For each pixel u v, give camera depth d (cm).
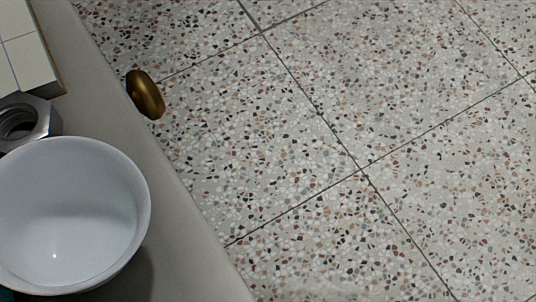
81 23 44.6
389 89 136.7
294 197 125.5
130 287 37.5
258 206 124.3
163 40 137.8
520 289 121.2
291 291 118.1
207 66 136.0
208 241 38.9
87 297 37.1
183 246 38.7
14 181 35.0
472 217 126.3
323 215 124.4
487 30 144.6
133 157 40.8
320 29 141.7
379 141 131.6
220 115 131.6
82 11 139.4
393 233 123.9
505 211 127.3
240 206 124.1
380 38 141.8
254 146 129.3
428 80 138.3
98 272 37.1
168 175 40.4
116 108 42.1
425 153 131.2
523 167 131.4
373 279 120.0
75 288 32.9
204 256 38.5
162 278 37.8
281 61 137.9
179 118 130.7
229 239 121.3
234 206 124.0
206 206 123.6
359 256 121.6
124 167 35.5
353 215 124.8
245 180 126.3
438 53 141.2
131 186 35.8
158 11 140.7
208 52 137.4
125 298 37.2
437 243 123.7
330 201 125.7
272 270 119.5
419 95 136.6
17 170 34.8
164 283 37.7
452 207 126.9
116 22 138.9
